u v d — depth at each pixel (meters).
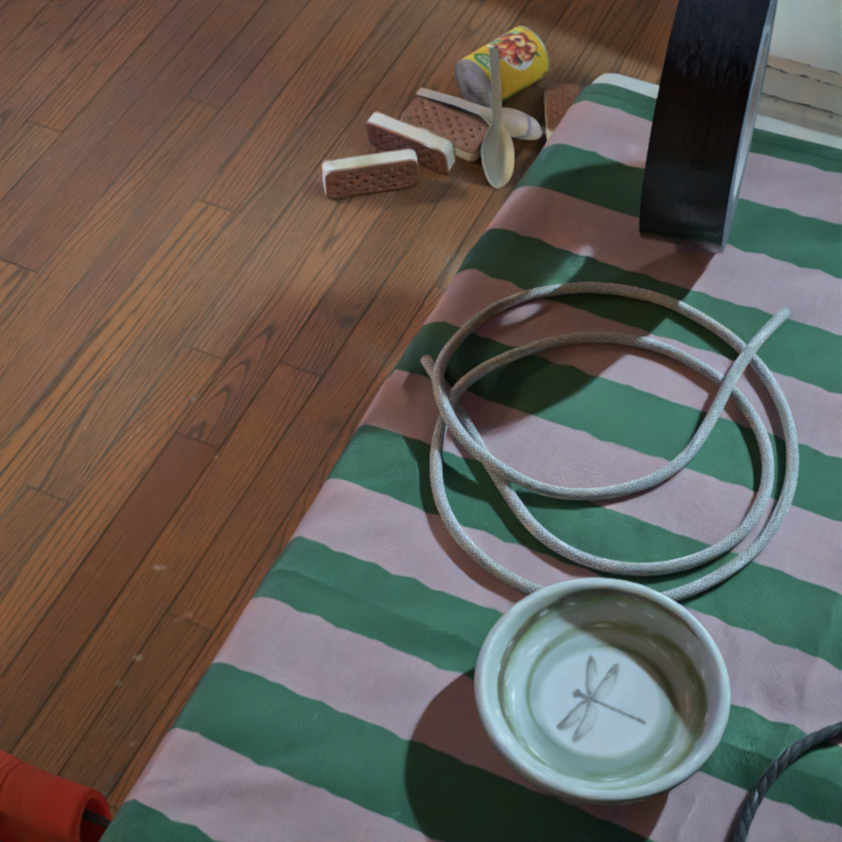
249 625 0.687
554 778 0.620
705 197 0.736
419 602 0.691
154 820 0.633
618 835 0.626
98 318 2.039
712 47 0.718
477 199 2.154
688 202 0.741
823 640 0.675
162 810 0.635
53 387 1.972
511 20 2.380
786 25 0.922
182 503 1.863
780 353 0.773
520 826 0.629
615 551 0.705
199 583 1.797
